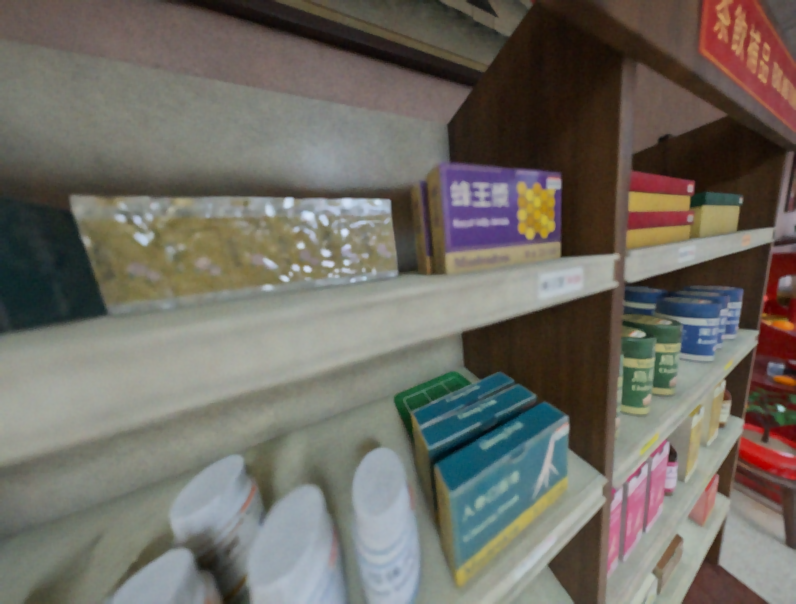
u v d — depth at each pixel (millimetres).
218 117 246
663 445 313
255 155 263
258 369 76
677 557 414
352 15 299
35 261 117
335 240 171
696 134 485
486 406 210
